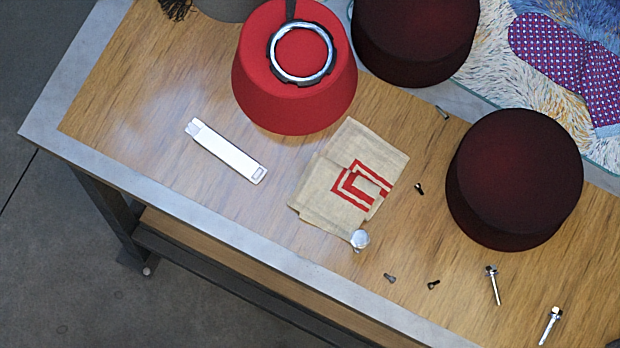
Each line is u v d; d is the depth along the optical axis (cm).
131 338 245.9
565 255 163.7
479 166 156.7
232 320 247.3
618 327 160.7
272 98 159.6
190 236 226.1
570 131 169.0
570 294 162.1
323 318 247.6
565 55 171.9
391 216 165.3
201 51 172.4
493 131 158.2
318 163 164.8
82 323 246.8
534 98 170.5
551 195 155.6
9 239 252.0
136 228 228.3
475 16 163.0
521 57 171.9
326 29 159.5
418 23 162.7
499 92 170.7
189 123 168.6
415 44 161.7
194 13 174.2
